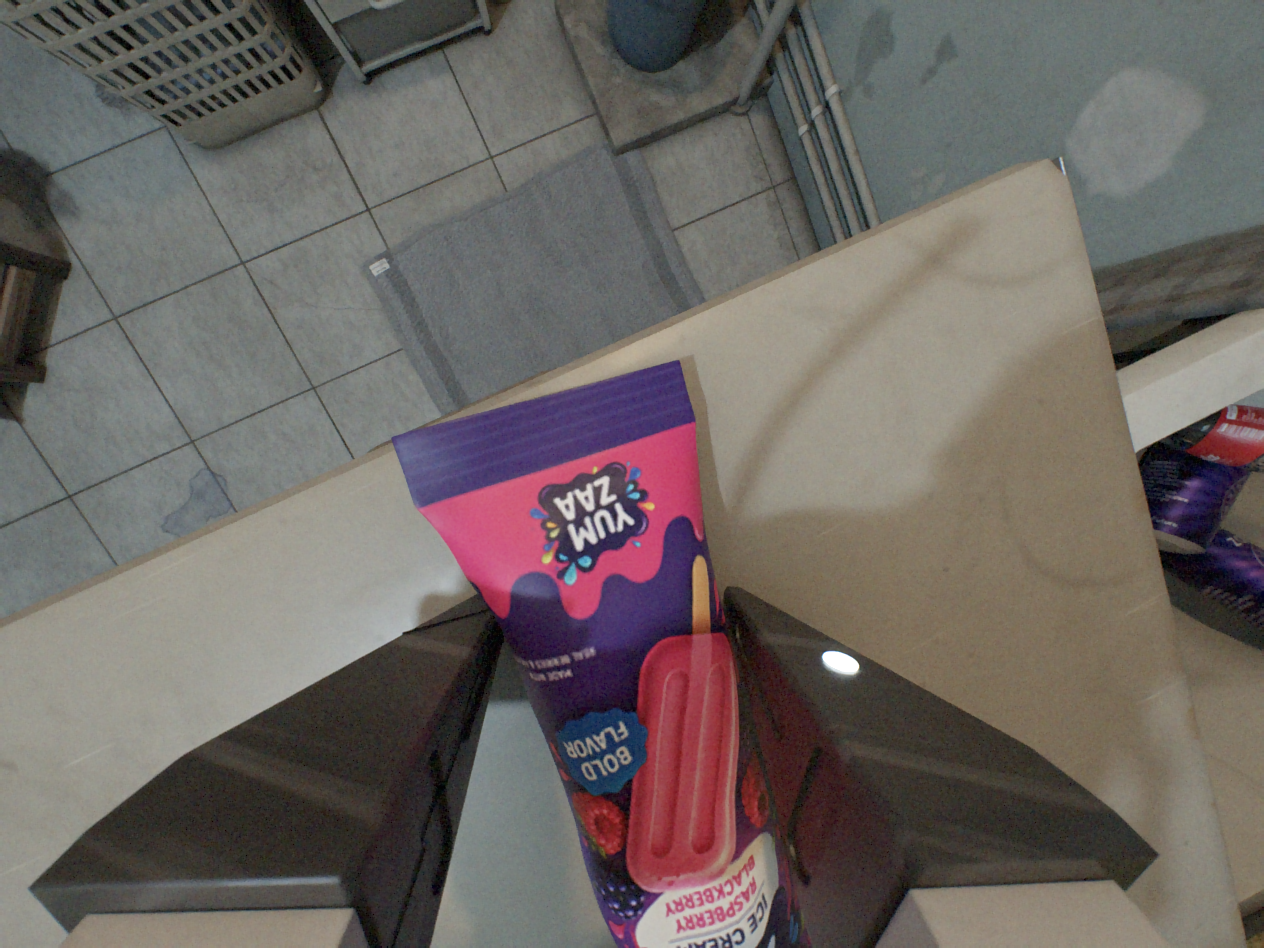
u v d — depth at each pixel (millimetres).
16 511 866
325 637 94
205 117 752
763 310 96
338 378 900
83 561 892
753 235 951
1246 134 373
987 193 99
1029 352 103
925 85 608
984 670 114
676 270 935
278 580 92
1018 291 101
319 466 917
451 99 854
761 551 103
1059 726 119
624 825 71
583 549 71
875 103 692
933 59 583
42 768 92
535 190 885
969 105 567
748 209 943
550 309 919
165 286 843
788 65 813
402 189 866
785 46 813
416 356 902
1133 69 419
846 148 751
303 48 781
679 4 692
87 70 613
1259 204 383
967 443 105
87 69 612
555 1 820
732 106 900
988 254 99
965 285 99
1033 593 112
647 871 73
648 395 82
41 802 92
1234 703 332
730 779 78
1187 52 384
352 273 876
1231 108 375
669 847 74
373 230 870
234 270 853
